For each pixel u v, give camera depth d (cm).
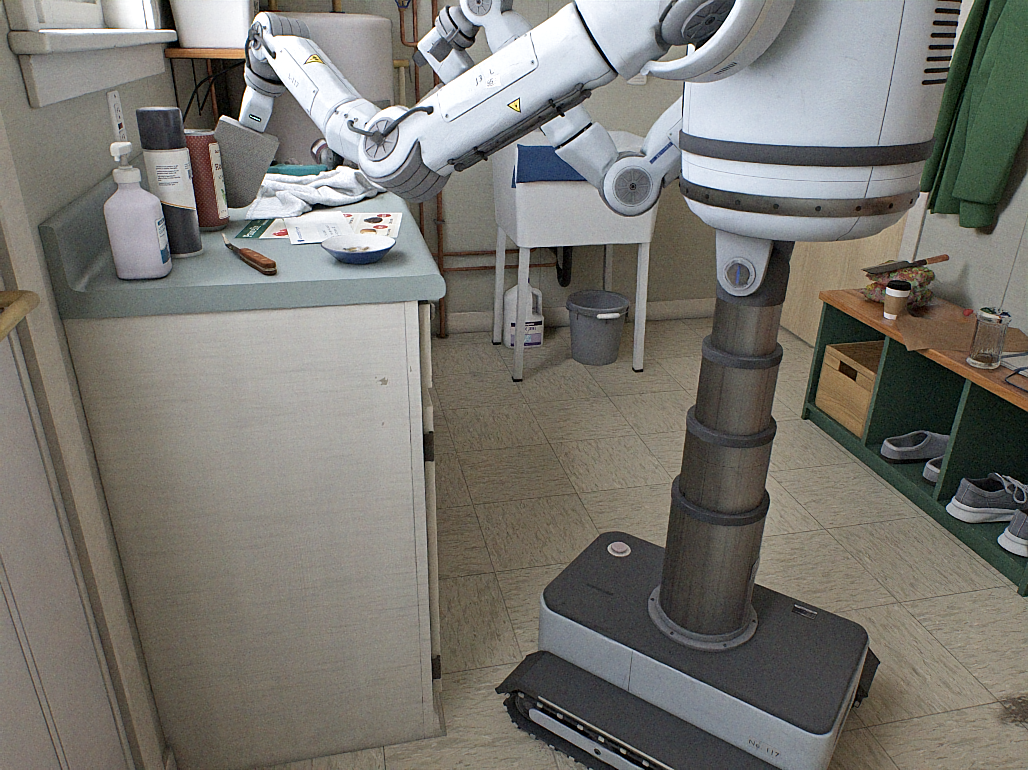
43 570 88.6
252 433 112.4
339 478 118.6
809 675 129.4
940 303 242.5
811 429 263.3
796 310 340.6
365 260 111.2
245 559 120.8
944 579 191.4
